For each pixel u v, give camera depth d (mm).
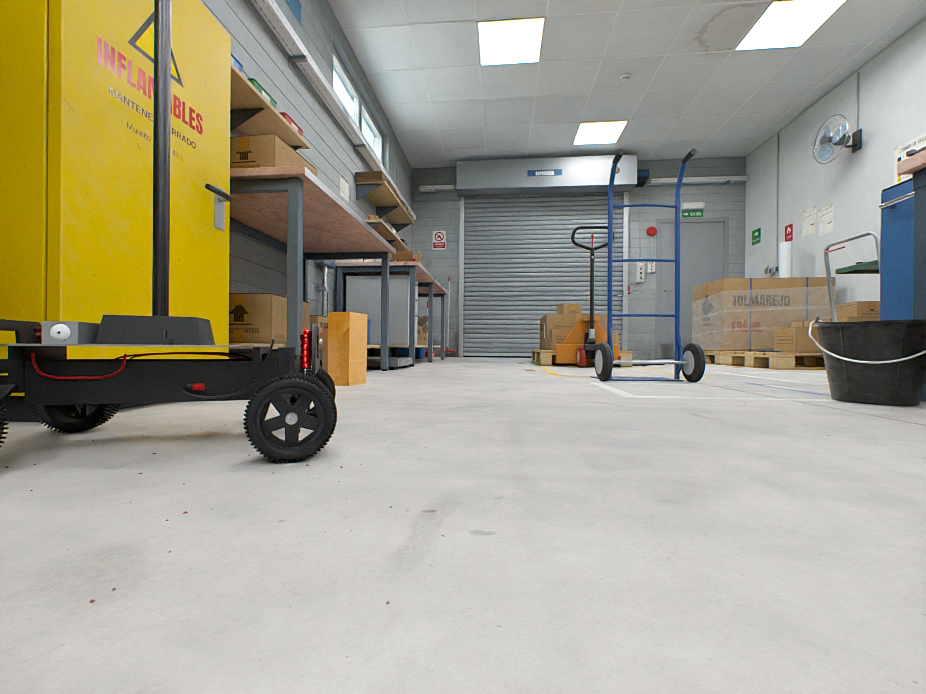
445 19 3712
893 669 237
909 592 312
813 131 4937
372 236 2533
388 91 4768
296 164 1884
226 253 1473
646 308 6457
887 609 291
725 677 230
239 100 2045
